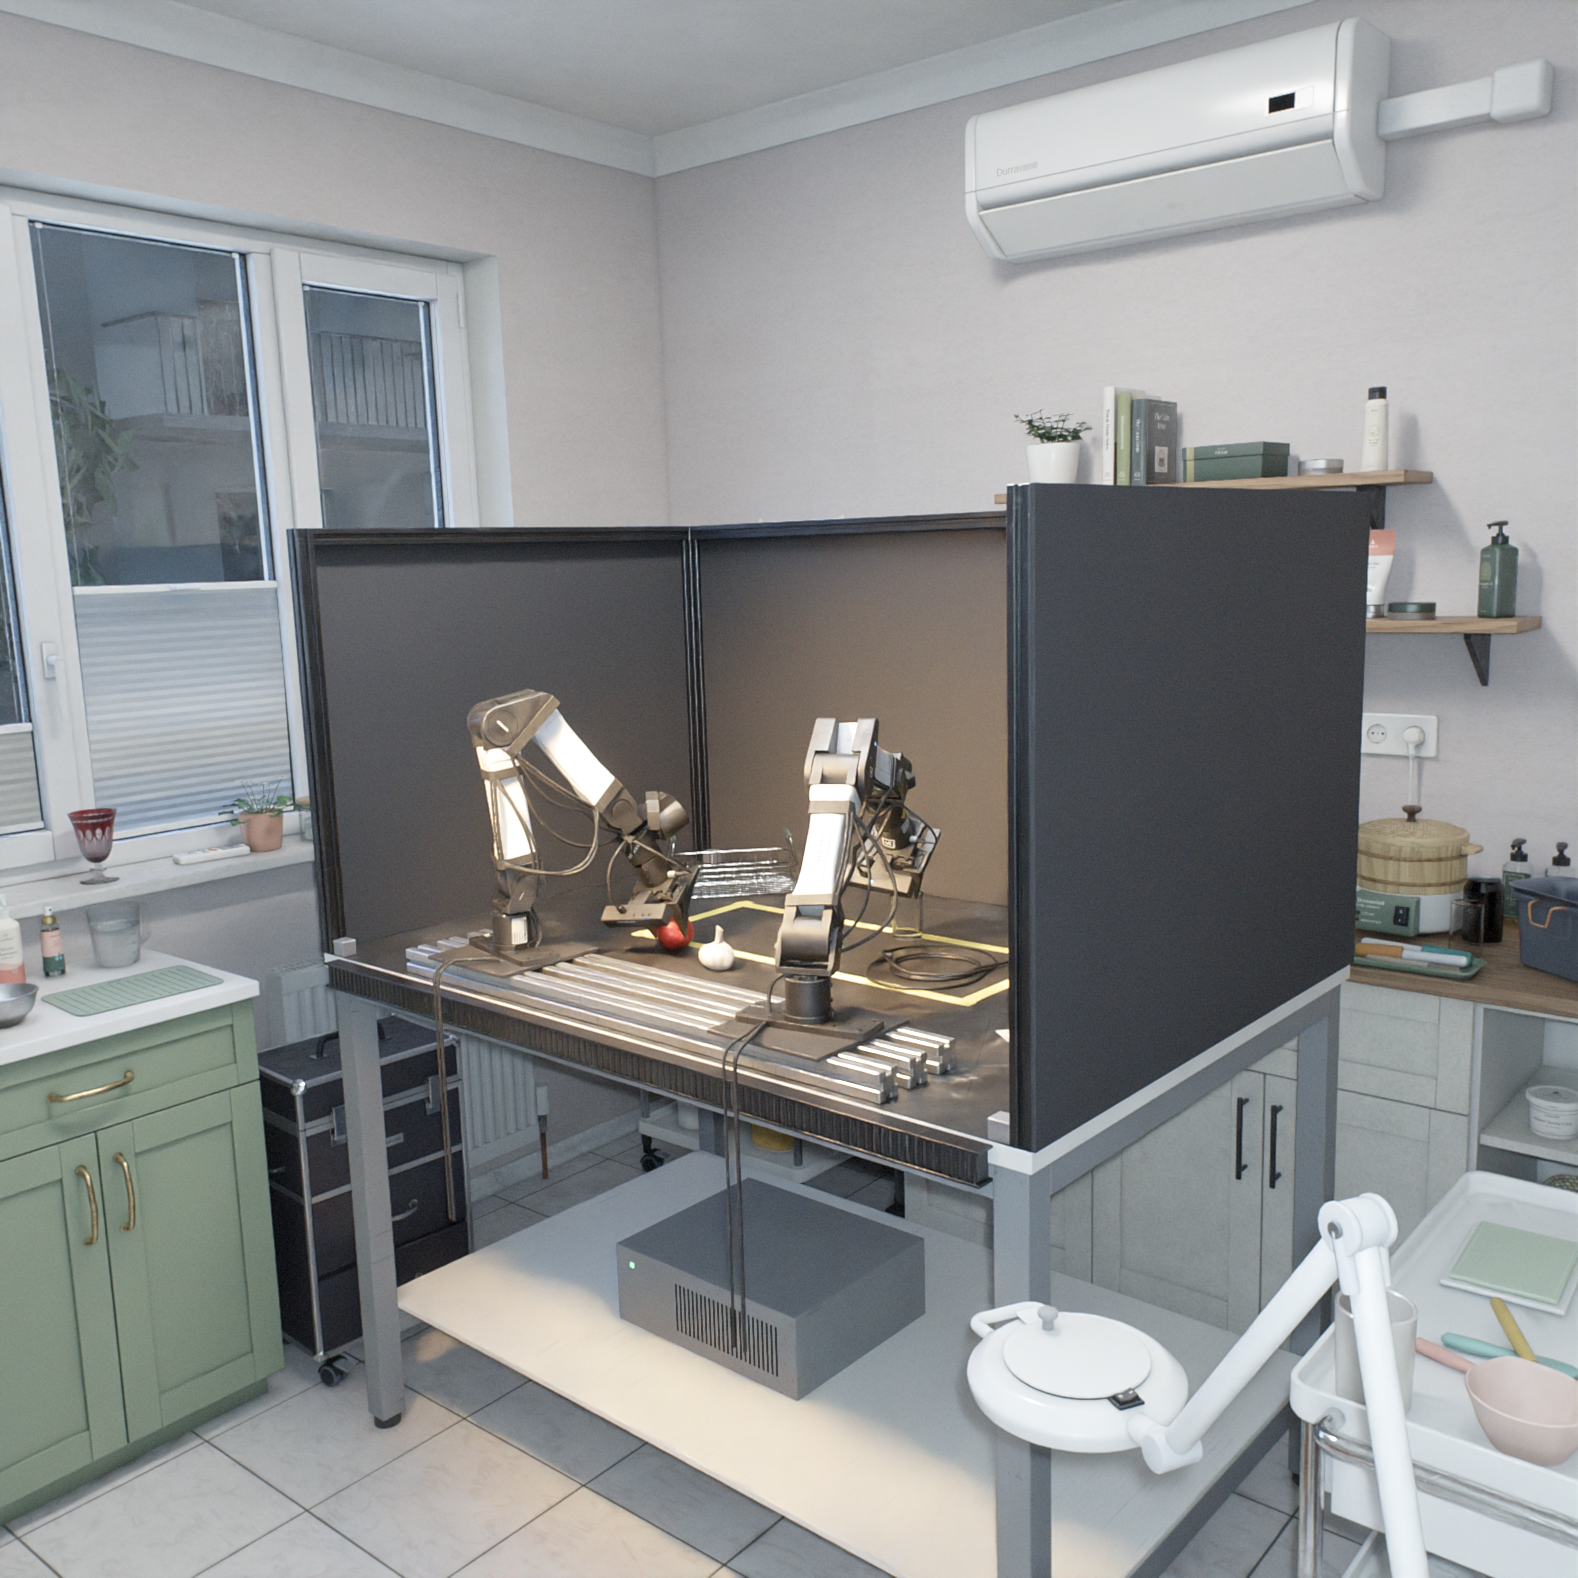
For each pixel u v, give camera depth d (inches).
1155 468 118.01
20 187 111.08
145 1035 100.50
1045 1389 48.77
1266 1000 83.05
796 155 141.49
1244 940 80.07
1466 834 105.11
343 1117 110.87
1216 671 74.55
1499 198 103.76
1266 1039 85.13
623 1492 99.63
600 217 148.28
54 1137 96.39
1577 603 104.25
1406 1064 98.72
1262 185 108.74
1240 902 79.24
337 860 101.56
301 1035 125.26
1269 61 104.72
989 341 131.02
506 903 94.32
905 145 133.64
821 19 117.92
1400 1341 52.93
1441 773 111.74
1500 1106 101.05
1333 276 111.55
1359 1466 54.54
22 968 106.20
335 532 99.27
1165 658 70.25
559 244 144.52
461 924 109.48
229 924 123.48
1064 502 62.11
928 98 130.95
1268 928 82.39
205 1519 98.43
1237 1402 91.87
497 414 142.08
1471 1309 60.94
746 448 150.80
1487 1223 67.16
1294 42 103.62
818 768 82.42
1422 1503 53.22
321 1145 110.56
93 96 109.76
